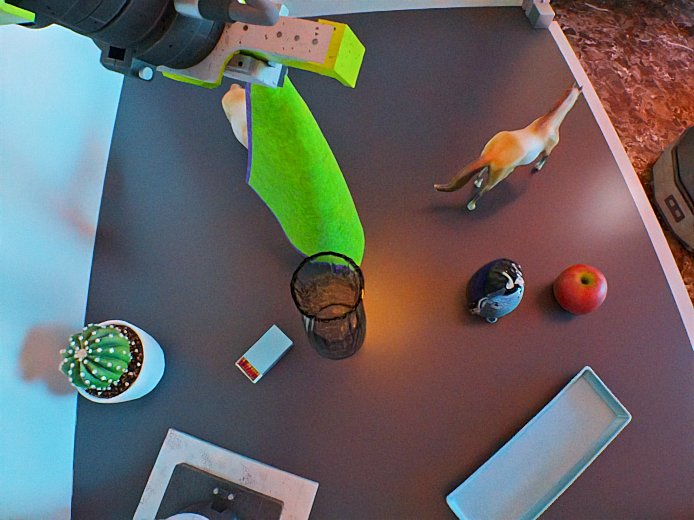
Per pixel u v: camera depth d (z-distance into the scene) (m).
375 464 0.466
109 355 0.399
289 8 0.754
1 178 0.402
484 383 0.503
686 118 1.594
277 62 0.203
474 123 0.667
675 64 1.731
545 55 0.738
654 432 0.474
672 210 1.292
